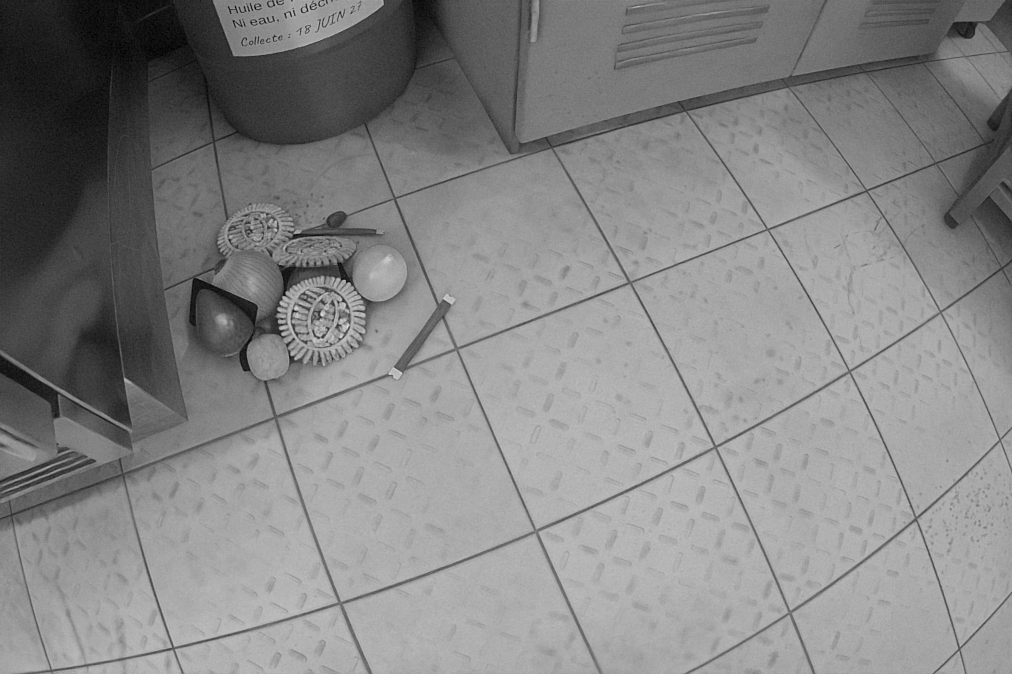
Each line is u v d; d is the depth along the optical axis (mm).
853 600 564
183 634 545
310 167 779
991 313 711
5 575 544
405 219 748
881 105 865
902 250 747
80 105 541
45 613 532
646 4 585
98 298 496
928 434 641
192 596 563
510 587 582
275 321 692
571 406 658
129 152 695
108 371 472
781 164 797
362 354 678
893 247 749
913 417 650
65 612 537
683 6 602
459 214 751
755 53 729
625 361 679
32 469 410
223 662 536
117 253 576
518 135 729
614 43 629
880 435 643
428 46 872
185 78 859
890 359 681
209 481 616
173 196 764
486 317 698
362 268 644
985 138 862
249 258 636
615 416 654
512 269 722
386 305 702
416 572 587
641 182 775
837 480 622
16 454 296
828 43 757
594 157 789
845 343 690
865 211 771
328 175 774
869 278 727
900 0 696
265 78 672
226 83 693
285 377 666
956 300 719
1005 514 590
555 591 581
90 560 568
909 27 776
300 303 651
